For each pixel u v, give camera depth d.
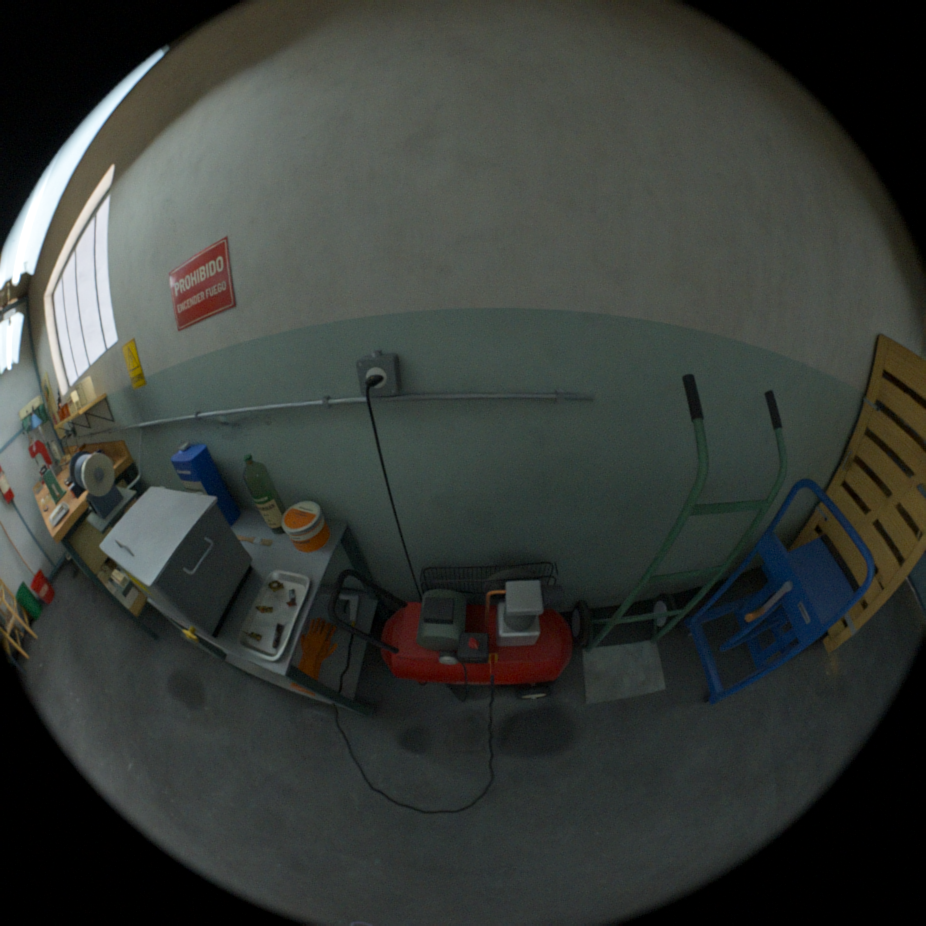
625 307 0.512
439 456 0.741
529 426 0.681
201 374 0.630
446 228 0.457
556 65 0.193
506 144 0.346
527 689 0.786
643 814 0.271
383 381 0.593
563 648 0.733
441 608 0.691
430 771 0.593
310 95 0.235
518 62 0.202
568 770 0.549
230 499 0.824
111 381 0.626
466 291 0.527
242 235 0.432
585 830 0.291
